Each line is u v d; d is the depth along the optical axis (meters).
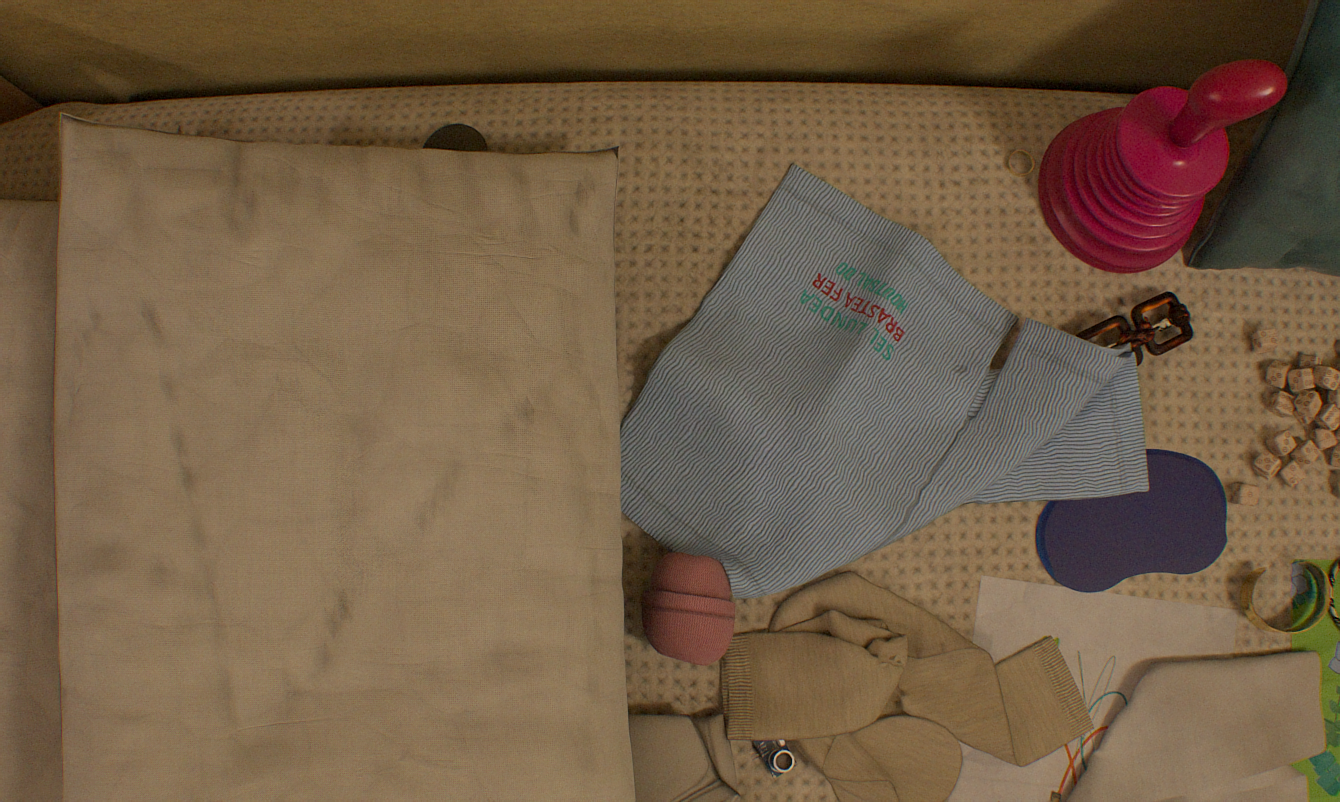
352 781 0.625
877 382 0.803
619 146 0.794
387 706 0.644
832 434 0.787
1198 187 0.727
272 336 0.636
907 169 0.850
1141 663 0.797
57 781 0.700
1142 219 0.779
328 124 0.863
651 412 0.819
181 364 0.626
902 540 0.811
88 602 0.607
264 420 0.629
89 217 0.641
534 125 0.859
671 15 0.892
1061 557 0.804
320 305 0.649
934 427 0.807
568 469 0.692
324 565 0.643
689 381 0.804
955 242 0.842
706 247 0.842
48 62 0.924
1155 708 0.776
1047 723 0.789
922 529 0.812
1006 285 0.837
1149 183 0.728
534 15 0.889
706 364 0.808
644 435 0.820
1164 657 0.797
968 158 0.851
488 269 0.691
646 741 0.771
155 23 0.868
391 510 0.652
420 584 0.659
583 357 0.718
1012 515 0.813
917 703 0.783
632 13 0.888
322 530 0.641
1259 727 0.774
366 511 0.646
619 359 0.831
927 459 0.797
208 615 0.619
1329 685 0.788
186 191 0.648
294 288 0.643
